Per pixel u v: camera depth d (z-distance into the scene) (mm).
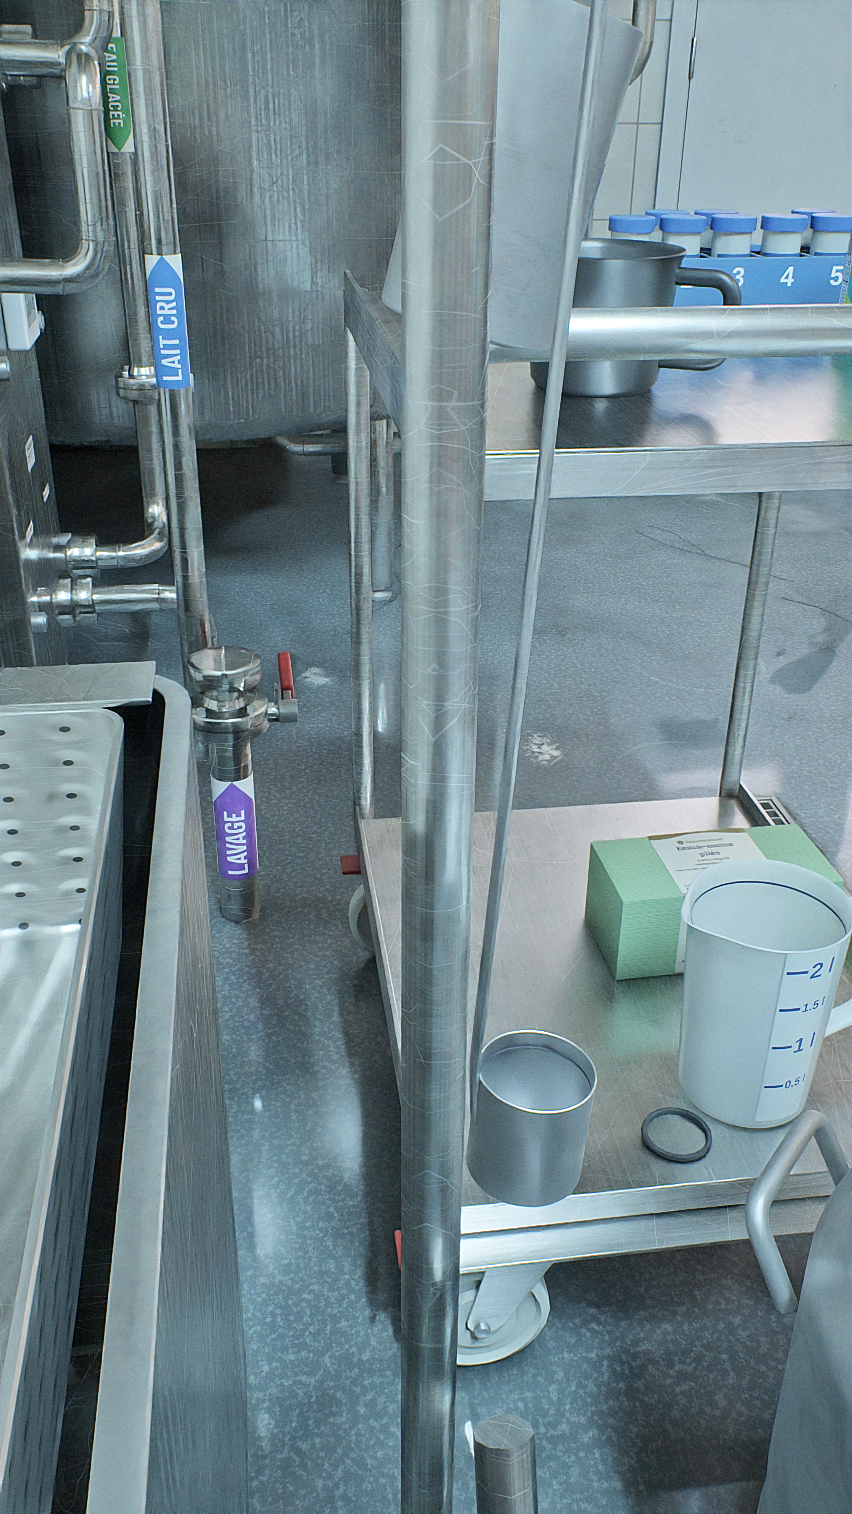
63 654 2131
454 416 355
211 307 2158
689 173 3712
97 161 1501
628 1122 1120
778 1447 803
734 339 634
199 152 2047
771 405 854
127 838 665
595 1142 1099
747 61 3598
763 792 2044
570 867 1480
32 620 1841
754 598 1509
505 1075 603
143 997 409
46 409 2199
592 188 512
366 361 1095
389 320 1131
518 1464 483
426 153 325
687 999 1107
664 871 1297
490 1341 1112
